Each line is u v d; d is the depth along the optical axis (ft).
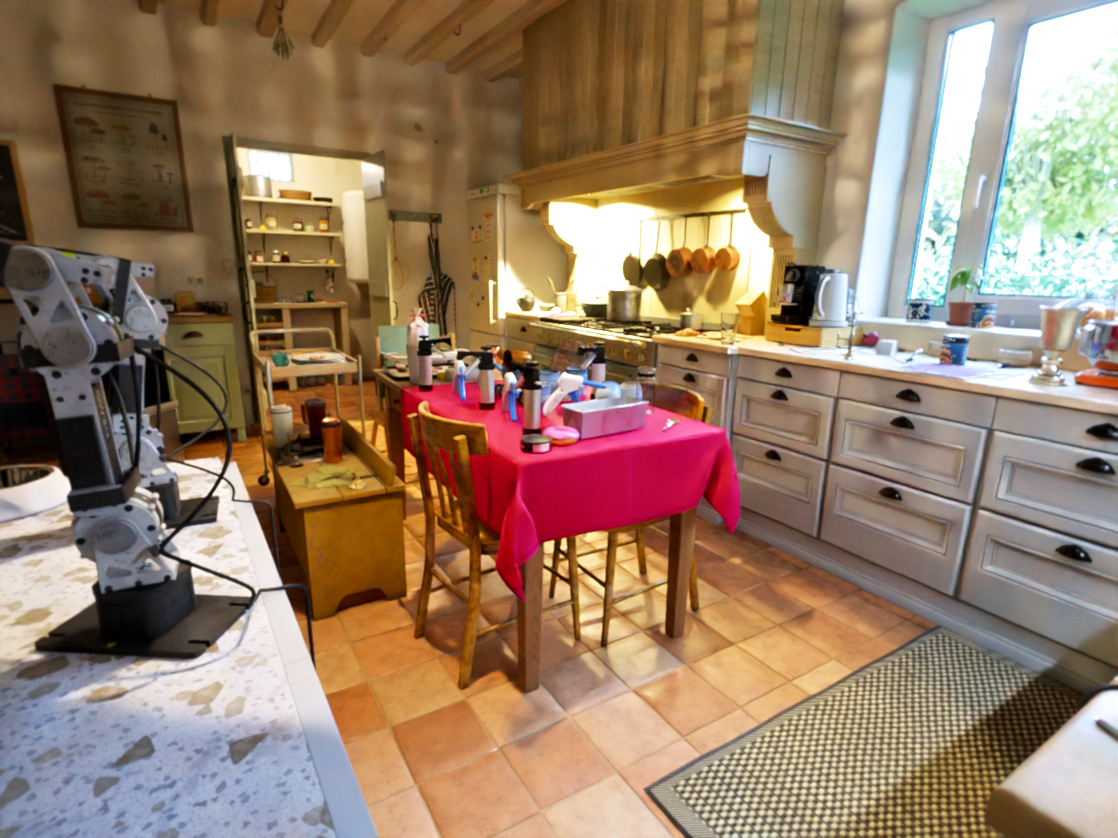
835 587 7.982
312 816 1.709
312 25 13.785
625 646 6.637
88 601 2.763
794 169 9.518
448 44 14.785
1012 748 5.282
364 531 7.047
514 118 17.486
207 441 13.927
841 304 9.265
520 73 16.864
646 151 10.482
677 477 5.920
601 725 5.477
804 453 8.558
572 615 6.656
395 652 6.450
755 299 10.601
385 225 14.790
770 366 8.807
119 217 13.194
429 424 5.636
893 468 7.405
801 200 9.763
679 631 6.789
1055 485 6.043
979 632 6.784
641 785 4.846
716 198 11.918
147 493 2.525
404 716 5.537
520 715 5.577
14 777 1.818
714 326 12.100
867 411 7.582
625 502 5.653
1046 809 1.258
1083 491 5.856
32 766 1.858
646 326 12.193
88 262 2.274
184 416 13.225
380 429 15.272
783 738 5.342
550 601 7.507
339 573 6.998
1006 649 6.563
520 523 4.952
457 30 13.902
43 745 1.939
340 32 14.165
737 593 7.788
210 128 13.724
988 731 5.474
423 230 16.806
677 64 9.861
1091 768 1.366
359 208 19.322
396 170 16.071
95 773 1.838
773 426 8.921
